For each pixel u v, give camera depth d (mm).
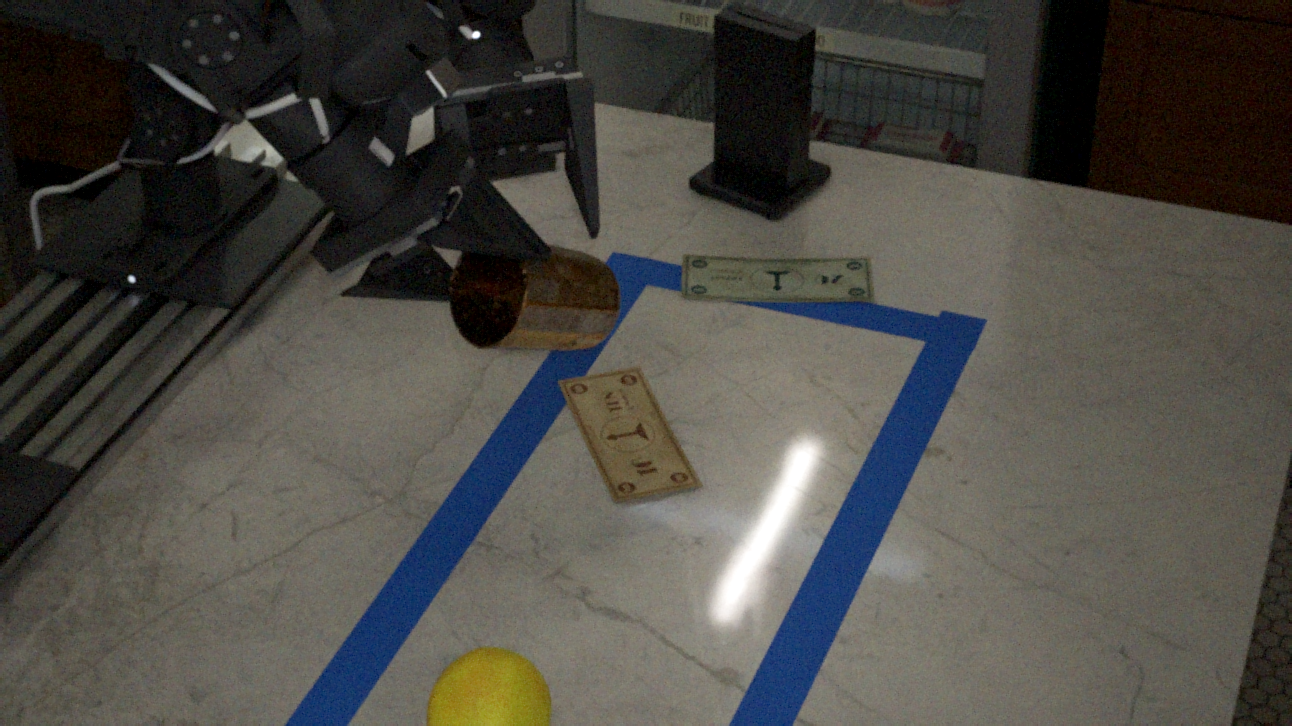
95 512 1591
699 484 1607
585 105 1516
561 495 1604
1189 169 2615
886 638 1476
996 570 1532
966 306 1802
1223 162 2594
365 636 1481
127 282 1753
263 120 1344
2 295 3046
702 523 1576
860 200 1940
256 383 1720
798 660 1459
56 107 3215
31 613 1501
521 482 1616
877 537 1562
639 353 1750
